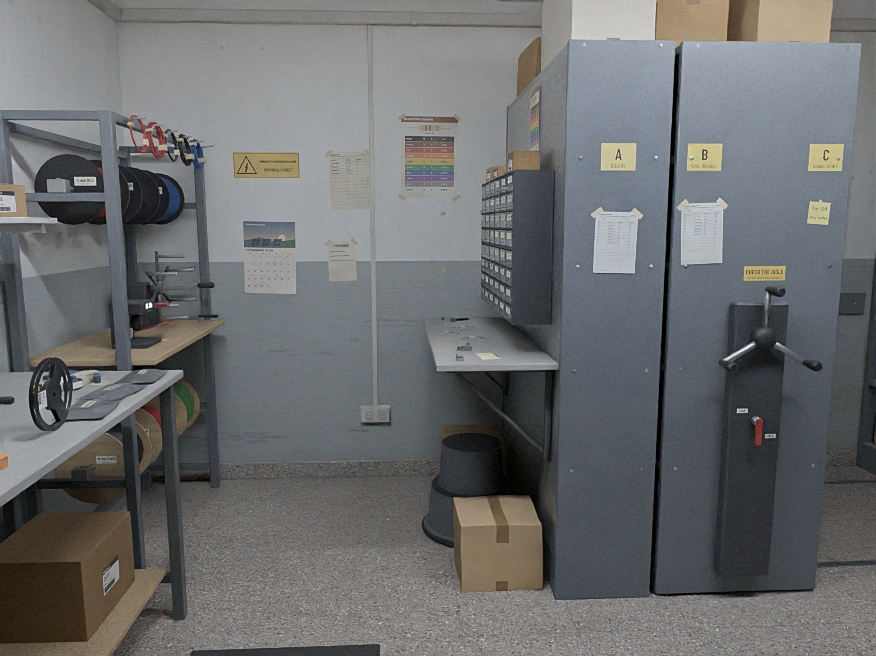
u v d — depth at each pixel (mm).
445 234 3572
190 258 3518
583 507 2450
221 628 2329
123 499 3324
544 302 2494
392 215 3542
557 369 2395
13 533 2089
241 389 3633
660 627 2329
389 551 2875
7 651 1906
